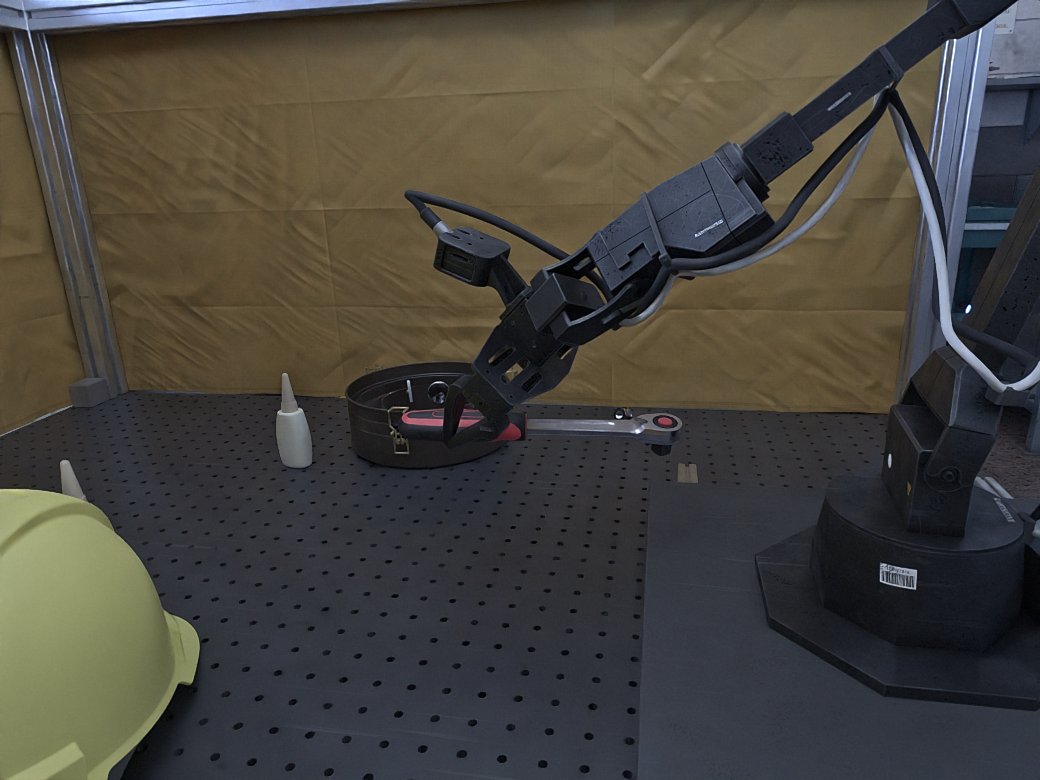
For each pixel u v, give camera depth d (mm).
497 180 967
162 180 1055
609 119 915
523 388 541
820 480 778
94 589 395
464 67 928
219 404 1096
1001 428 2973
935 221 433
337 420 1010
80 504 451
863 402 971
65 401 1105
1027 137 2897
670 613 517
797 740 402
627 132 915
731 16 856
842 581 486
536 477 808
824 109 419
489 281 532
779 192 905
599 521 705
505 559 643
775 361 970
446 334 1047
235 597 599
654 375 1008
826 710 423
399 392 958
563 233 973
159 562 657
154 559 662
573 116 924
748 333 969
